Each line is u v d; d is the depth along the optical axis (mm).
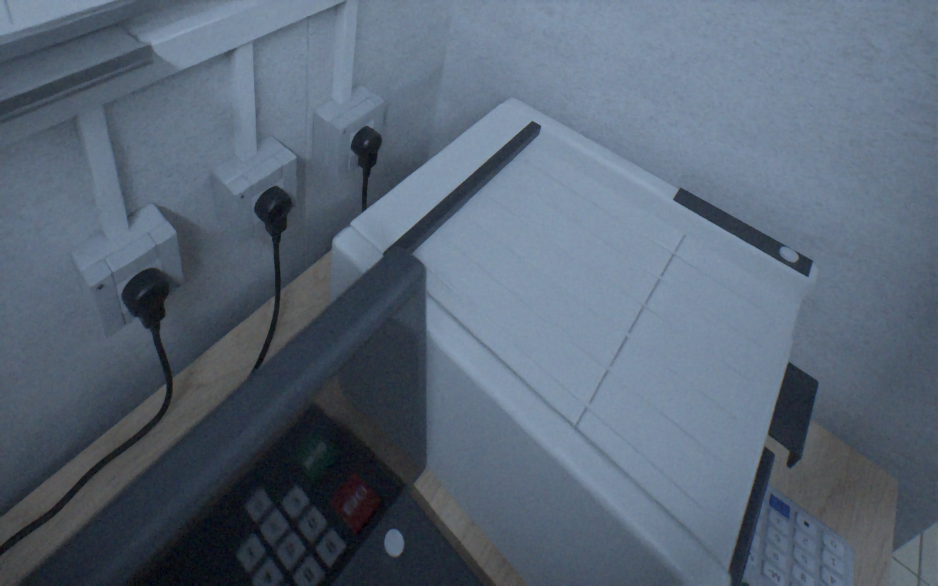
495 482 479
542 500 437
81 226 501
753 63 573
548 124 732
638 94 675
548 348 509
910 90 489
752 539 490
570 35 717
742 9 565
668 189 642
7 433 537
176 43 469
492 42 815
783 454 601
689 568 357
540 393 475
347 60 668
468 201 655
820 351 614
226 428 295
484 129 717
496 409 444
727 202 637
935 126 484
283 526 333
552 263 587
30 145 434
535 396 442
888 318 556
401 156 924
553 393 476
